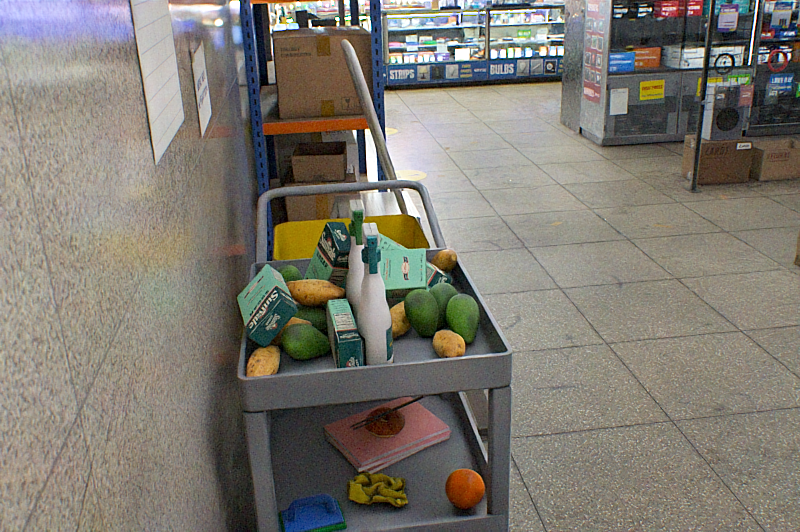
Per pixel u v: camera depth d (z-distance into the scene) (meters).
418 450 1.703
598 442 2.602
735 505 2.284
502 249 4.354
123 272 0.791
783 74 6.593
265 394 1.263
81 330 0.635
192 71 1.434
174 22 1.264
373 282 1.293
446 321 1.505
